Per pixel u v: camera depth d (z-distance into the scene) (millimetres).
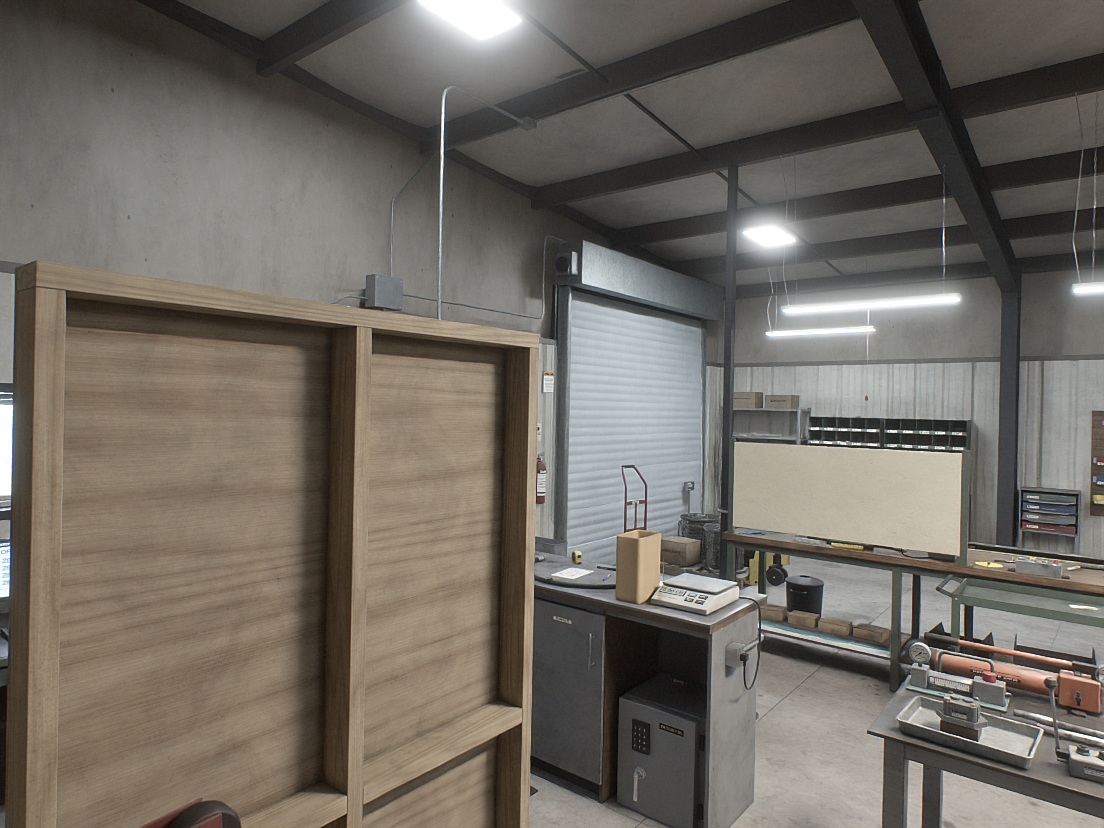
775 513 5053
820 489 4854
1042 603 3852
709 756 2878
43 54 3720
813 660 5125
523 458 1837
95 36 3911
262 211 4692
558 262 6855
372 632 1557
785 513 5007
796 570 8026
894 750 2123
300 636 1417
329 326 1422
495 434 1859
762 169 5853
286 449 1386
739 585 7112
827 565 8323
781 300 9630
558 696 3351
